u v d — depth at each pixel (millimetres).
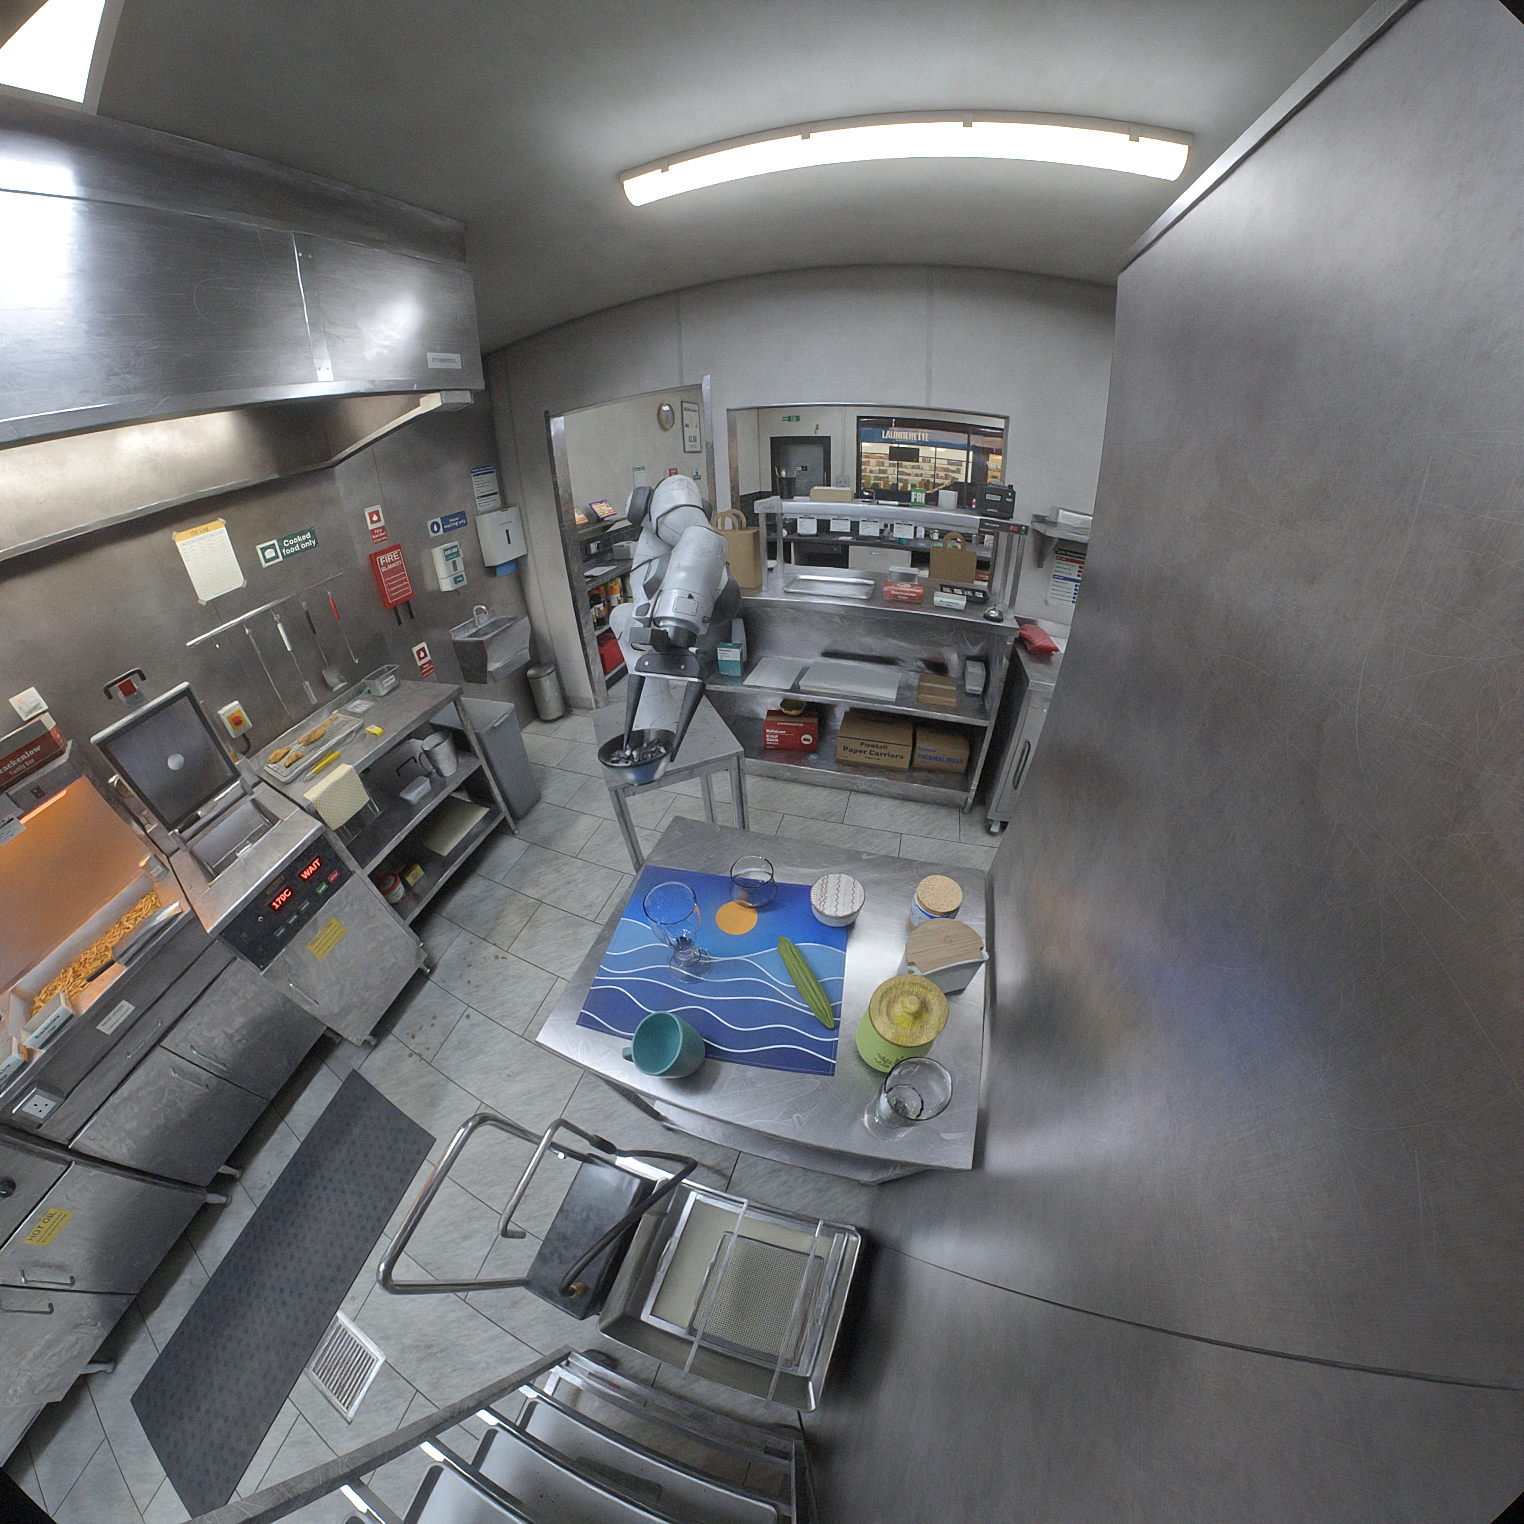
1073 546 1806
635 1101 900
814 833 2266
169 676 885
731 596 802
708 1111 548
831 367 1654
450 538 2165
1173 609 310
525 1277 531
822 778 2520
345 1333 432
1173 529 298
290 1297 444
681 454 4458
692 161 610
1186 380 232
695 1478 256
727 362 1740
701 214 907
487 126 377
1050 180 574
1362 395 88
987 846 2136
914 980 573
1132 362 314
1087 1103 289
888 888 889
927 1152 480
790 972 717
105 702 666
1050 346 1303
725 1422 410
